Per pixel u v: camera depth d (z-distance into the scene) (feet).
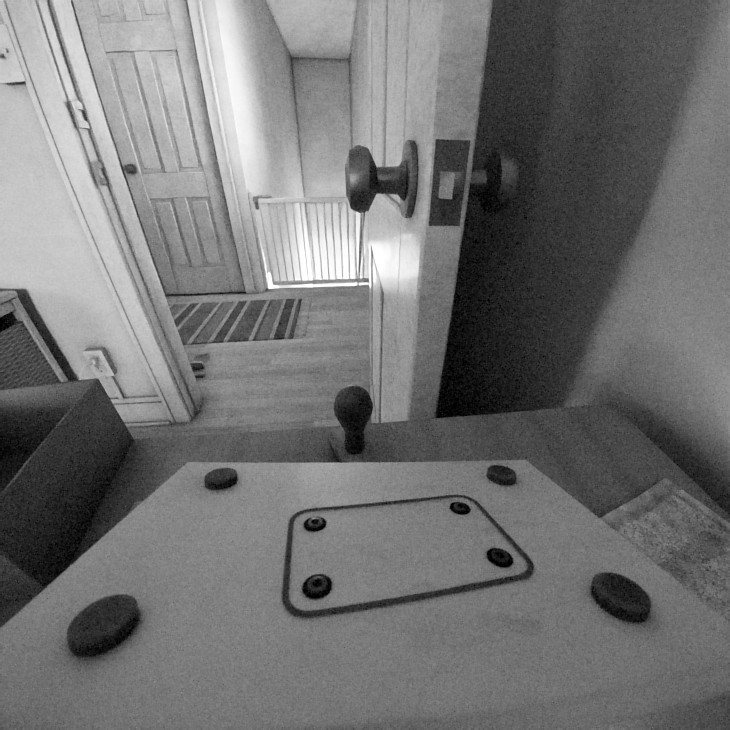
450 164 0.696
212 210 7.287
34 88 2.243
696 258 0.756
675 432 0.834
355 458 0.664
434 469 0.226
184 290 8.198
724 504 0.710
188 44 5.634
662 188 0.828
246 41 7.358
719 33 0.637
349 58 15.455
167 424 4.187
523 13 1.363
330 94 16.325
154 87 5.914
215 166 6.797
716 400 0.727
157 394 4.022
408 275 0.987
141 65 5.700
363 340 6.270
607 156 1.002
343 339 6.296
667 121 0.792
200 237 7.564
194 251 7.707
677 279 0.809
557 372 1.339
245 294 8.358
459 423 0.835
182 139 6.456
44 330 3.378
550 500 0.187
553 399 1.374
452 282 0.853
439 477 0.214
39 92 2.266
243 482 0.197
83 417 0.602
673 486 0.648
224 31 5.824
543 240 1.380
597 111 1.022
